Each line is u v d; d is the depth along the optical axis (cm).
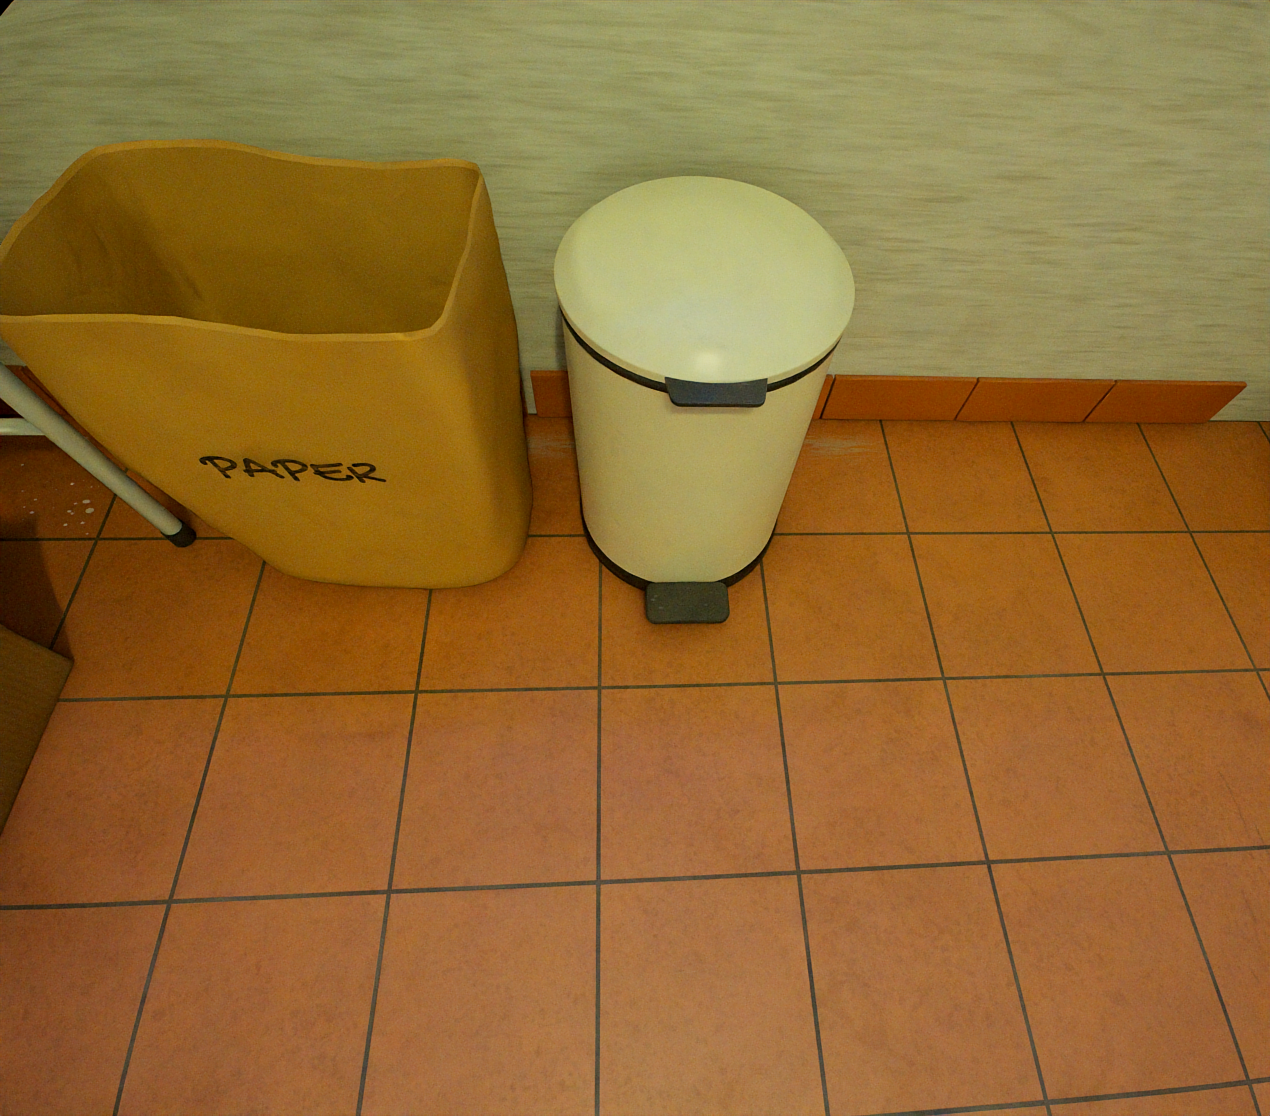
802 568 83.8
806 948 63.8
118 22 51.2
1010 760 74.0
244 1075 56.3
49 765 66.8
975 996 62.9
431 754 70.0
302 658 73.9
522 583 80.2
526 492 78.6
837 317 52.5
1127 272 76.9
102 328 44.4
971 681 78.2
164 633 74.1
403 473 58.0
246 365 47.2
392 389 48.9
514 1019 59.5
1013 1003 62.8
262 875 63.5
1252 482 95.9
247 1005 58.6
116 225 55.9
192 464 57.3
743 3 52.7
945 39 55.6
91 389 49.2
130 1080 55.5
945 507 89.9
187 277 63.8
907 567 85.0
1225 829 72.0
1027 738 75.3
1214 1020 63.3
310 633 75.3
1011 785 72.7
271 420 52.2
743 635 78.9
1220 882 69.3
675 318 49.2
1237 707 78.9
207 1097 55.4
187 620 75.0
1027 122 61.8
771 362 49.8
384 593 78.3
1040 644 81.1
